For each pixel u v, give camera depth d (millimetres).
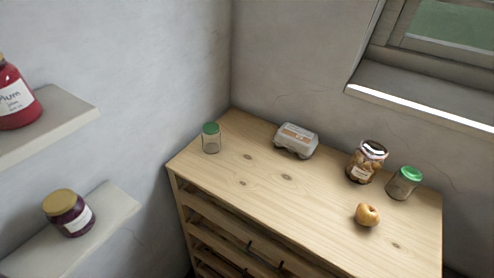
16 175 474
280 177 832
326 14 703
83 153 578
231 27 889
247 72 976
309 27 749
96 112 415
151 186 859
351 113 841
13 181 474
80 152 571
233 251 1085
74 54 474
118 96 595
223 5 801
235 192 779
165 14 621
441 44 816
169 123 803
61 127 375
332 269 804
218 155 892
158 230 1035
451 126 687
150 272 1120
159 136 787
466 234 871
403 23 838
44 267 502
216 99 1007
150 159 795
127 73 590
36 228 552
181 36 702
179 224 1179
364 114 818
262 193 781
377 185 827
